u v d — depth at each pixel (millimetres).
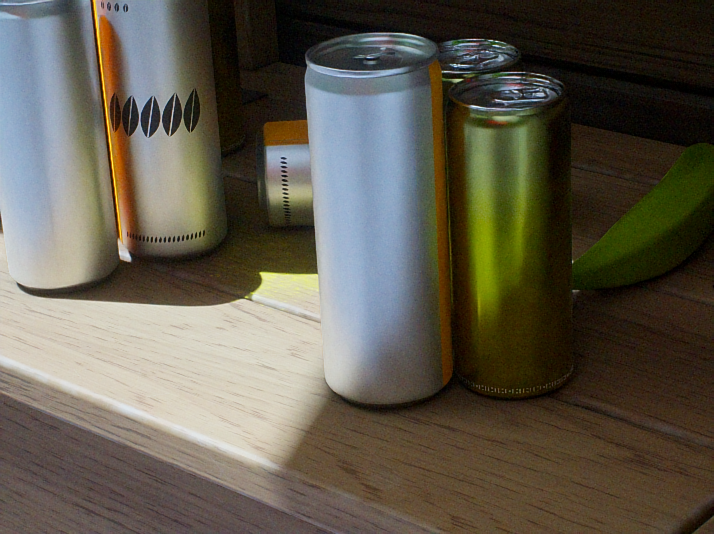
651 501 725
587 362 839
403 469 758
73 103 904
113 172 967
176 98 932
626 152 1089
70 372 858
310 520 762
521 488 739
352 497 741
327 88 752
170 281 950
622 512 718
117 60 928
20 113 900
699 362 833
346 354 798
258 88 1241
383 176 759
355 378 800
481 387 808
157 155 942
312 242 988
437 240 784
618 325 873
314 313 905
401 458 767
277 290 932
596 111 1156
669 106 1118
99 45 939
